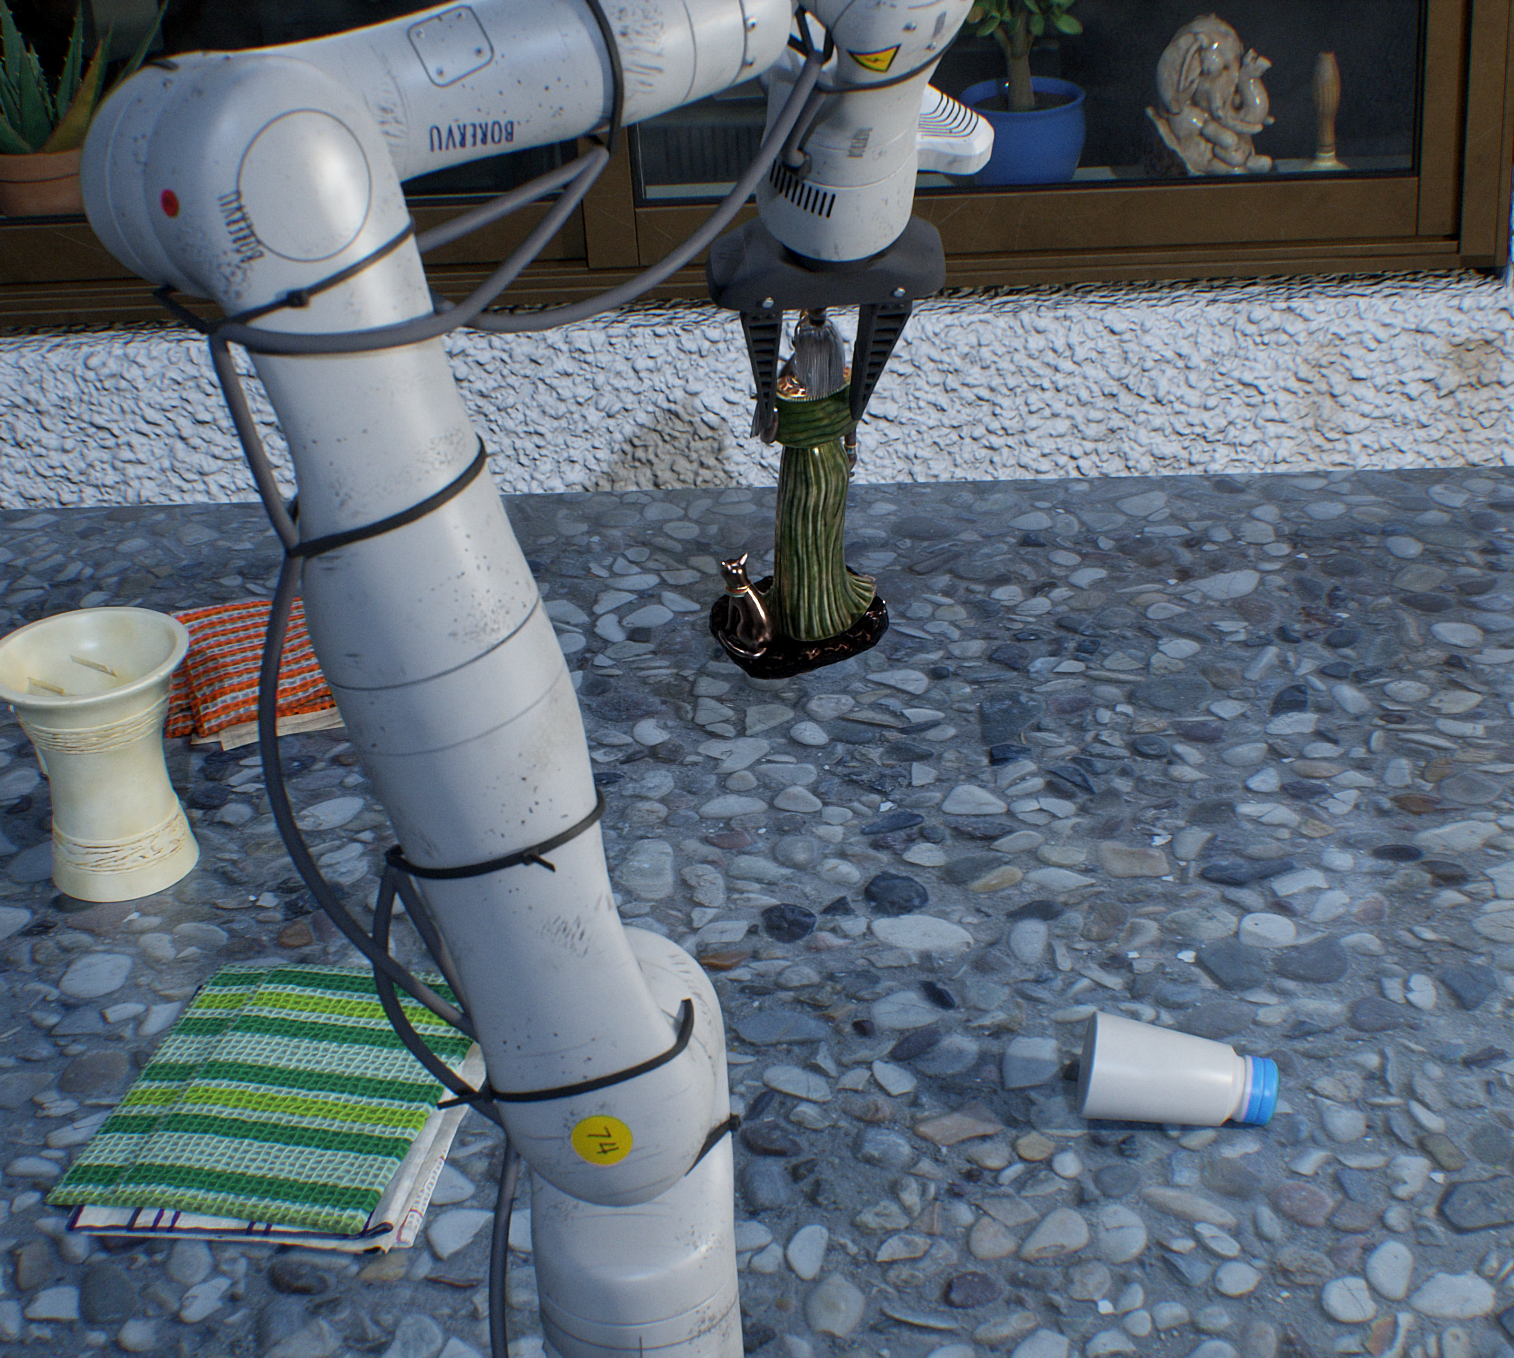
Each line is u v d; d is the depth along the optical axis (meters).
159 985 1.853
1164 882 1.886
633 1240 1.278
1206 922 1.842
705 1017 1.251
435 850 1.155
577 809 1.159
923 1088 1.705
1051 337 2.518
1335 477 2.422
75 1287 1.591
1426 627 2.176
